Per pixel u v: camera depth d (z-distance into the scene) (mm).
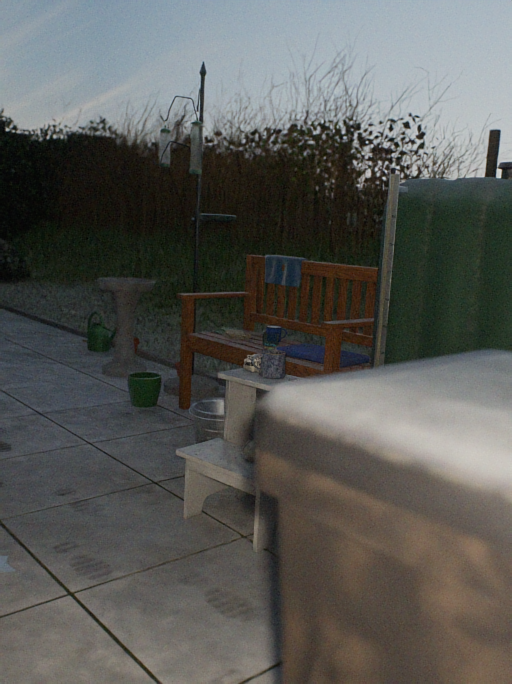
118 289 4295
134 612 1790
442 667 534
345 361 2995
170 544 2175
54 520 2302
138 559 2068
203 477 2398
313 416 599
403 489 522
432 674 542
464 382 662
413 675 557
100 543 2156
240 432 2513
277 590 1936
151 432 3324
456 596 516
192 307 3667
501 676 495
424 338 2340
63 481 2645
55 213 13847
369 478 546
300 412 611
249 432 2552
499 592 472
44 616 1749
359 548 585
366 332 3279
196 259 4032
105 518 2338
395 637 567
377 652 584
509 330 2091
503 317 2103
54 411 3586
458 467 492
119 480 2685
